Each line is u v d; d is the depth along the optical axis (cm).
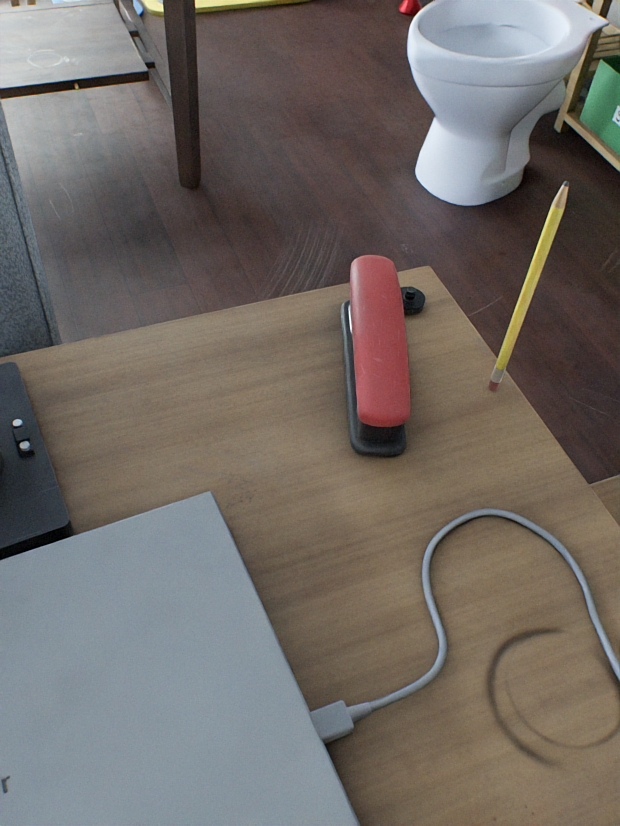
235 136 211.5
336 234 187.2
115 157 201.4
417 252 185.0
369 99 229.0
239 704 39.1
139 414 53.6
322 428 53.9
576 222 197.0
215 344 58.3
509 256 186.4
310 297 62.4
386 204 196.4
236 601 42.6
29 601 41.8
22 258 72.8
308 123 218.3
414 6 265.6
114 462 50.9
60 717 38.1
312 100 226.4
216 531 45.3
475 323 170.6
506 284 179.7
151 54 198.4
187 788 36.4
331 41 250.8
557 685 43.4
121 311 165.4
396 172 205.8
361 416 50.2
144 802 35.9
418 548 48.4
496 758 40.7
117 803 35.8
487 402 56.5
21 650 40.0
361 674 43.0
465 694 42.7
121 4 215.8
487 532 49.4
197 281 173.1
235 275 175.3
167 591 42.7
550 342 168.4
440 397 56.5
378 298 54.1
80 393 54.4
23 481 47.7
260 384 56.1
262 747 37.8
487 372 58.4
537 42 188.7
